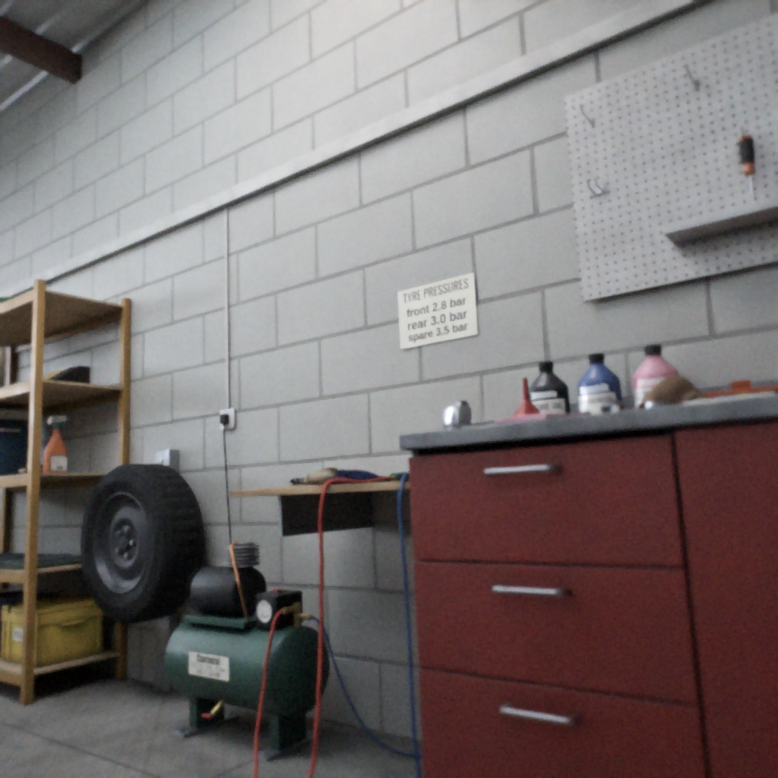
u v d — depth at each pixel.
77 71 3.865
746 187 1.718
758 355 1.690
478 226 2.210
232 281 2.925
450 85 2.328
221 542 2.816
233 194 2.925
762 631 1.088
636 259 1.868
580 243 1.969
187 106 3.239
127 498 2.864
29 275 4.050
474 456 1.429
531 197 2.105
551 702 1.283
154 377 3.204
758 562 1.100
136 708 2.658
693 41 1.853
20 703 2.776
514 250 2.123
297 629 2.174
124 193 3.501
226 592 2.293
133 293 3.371
